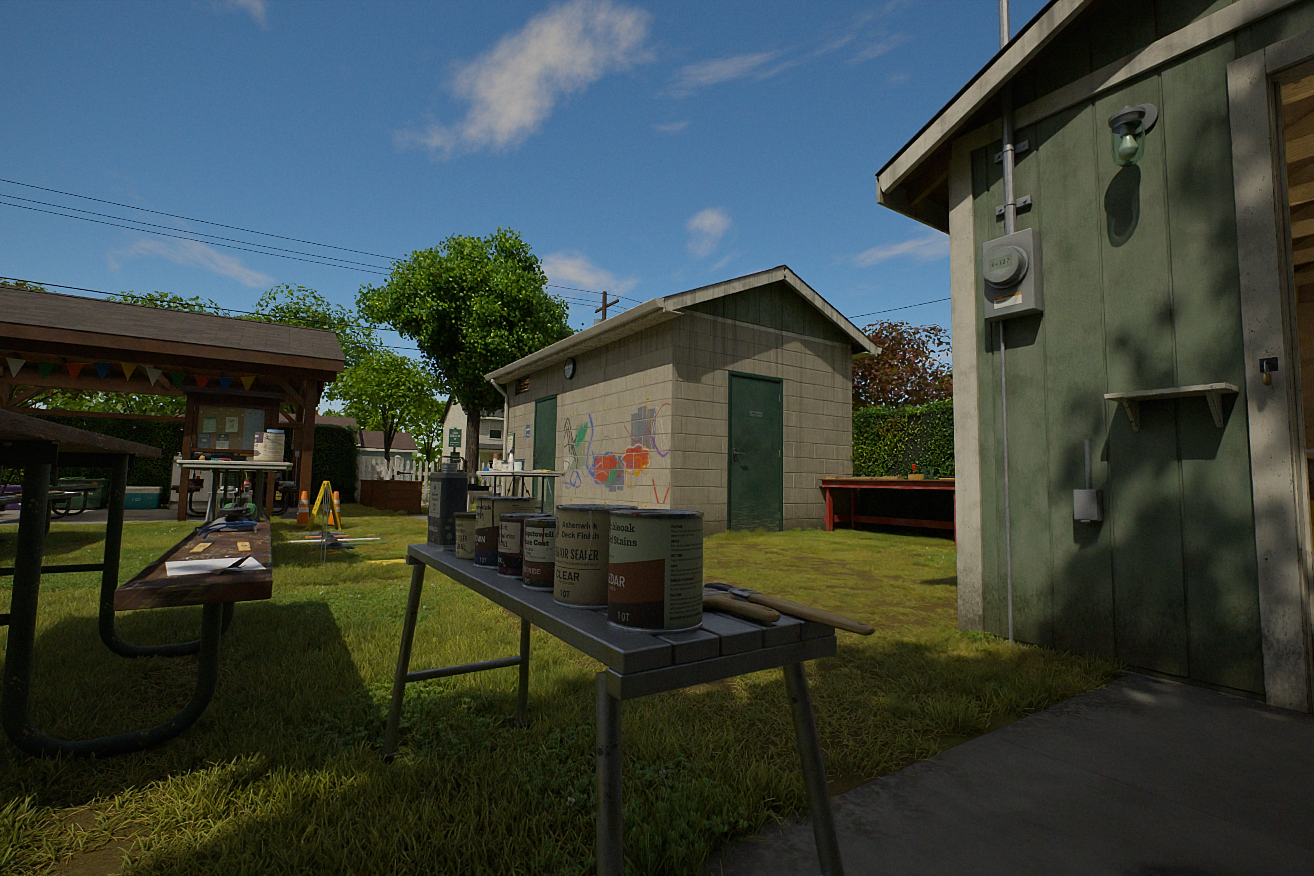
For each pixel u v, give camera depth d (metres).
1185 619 1.984
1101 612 2.182
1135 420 2.094
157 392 10.872
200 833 1.042
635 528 0.617
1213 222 1.981
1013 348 2.496
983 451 2.576
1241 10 1.939
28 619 1.293
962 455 2.634
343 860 0.926
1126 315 2.170
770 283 7.697
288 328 10.183
